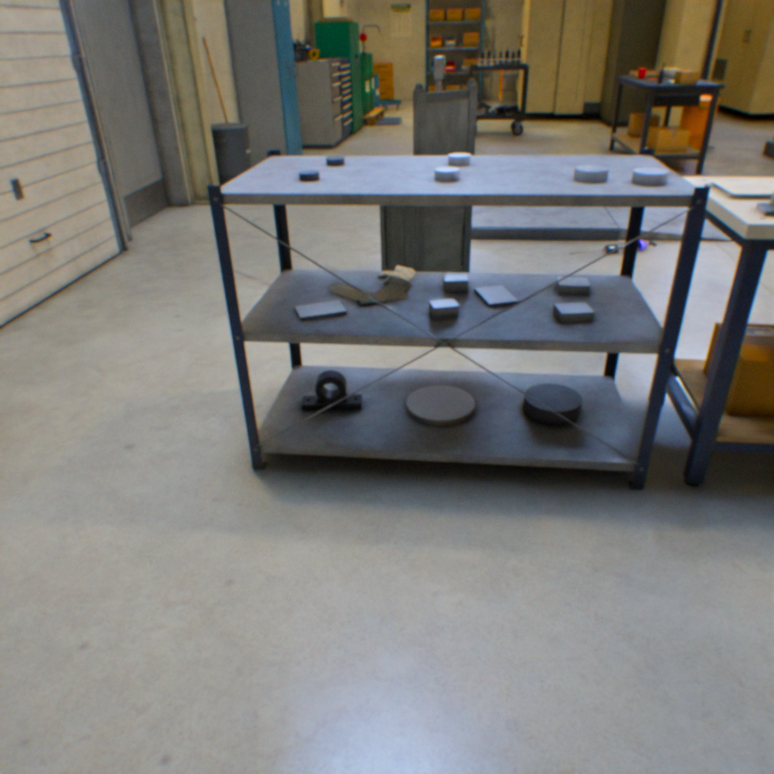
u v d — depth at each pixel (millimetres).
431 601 1646
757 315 3224
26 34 3389
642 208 2149
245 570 1755
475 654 1502
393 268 3666
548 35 9821
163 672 1478
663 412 2430
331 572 1742
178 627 1590
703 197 1567
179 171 5434
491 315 1986
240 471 2157
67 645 1550
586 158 2047
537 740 1317
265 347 3017
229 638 1558
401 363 2840
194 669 1483
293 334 1897
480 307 2046
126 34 4805
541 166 1943
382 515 1944
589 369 2751
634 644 1517
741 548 1788
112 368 2858
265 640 1550
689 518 1902
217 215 1735
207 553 1817
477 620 1589
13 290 3365
